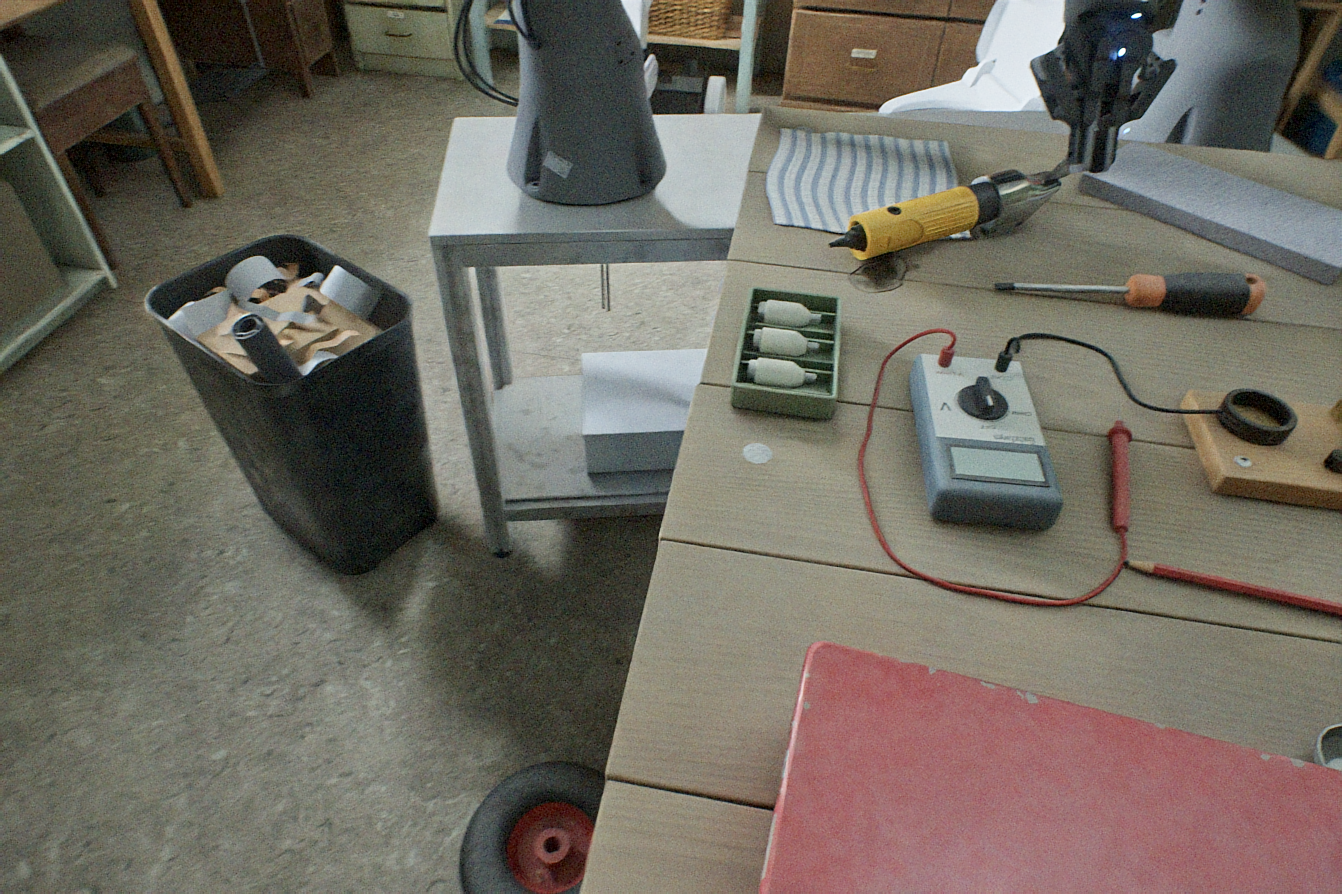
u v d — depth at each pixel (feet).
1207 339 2.250
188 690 4.591
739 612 1.586
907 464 1.882
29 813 4.102
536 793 3.983
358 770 4.294
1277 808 1.093
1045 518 1.710
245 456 4.895
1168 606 1.620
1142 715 1.453
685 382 5.295
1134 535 1.747
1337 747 1.399
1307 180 2.942
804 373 2.004
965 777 1.113
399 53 10.673
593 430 4.958
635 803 1.323
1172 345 2.227
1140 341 2.236
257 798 4.180
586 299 7.360
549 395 5.680
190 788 4.208
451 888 3.904
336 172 8.944
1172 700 1.475
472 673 4.707
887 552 1.691
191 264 7.609
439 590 5.106
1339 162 3.053
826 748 1.137
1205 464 1.883
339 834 4.066
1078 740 1.154
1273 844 1.060
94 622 4.886
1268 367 2.168
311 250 4.884
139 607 4.968
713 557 1.679
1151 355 2.193
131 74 7.393
